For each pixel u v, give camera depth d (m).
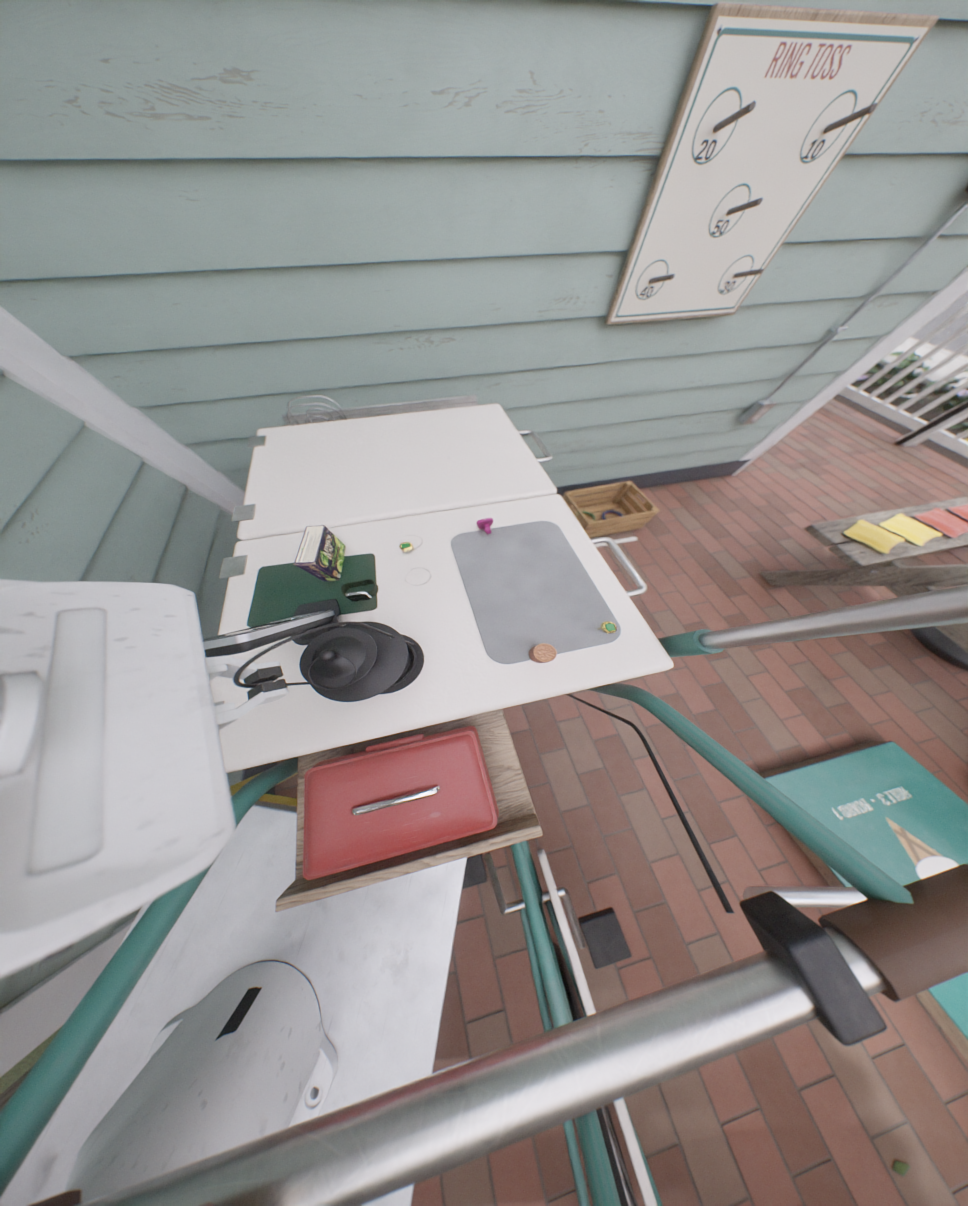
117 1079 0.270
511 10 0.418
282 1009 0.276
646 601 1.364
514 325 0.804
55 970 0.464
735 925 0.807
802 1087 0.671
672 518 1.656
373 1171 0.125
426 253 0.628
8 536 0.563
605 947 0.642
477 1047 0.698
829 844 0.203
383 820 0.284
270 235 0.562
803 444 2.051
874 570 1.051
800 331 0.996
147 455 0.885
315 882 0.290
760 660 1.212
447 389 0.937
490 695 0.345
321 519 0.502
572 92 0.486
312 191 0.527
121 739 0.124
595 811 0.942
